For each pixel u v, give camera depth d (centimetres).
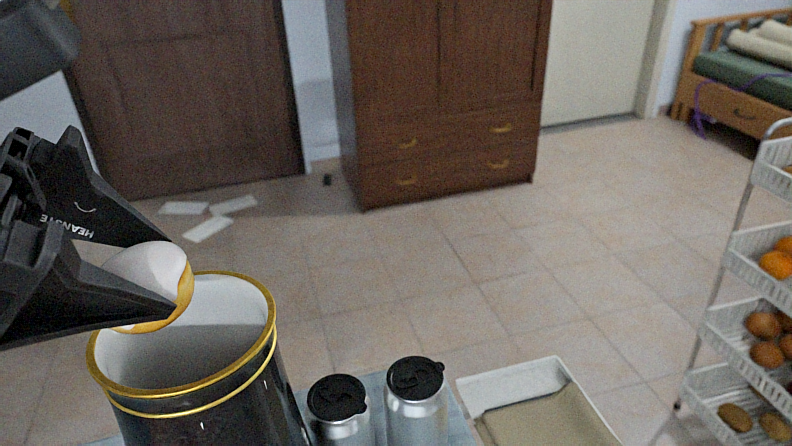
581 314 206.5
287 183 303.9
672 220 256.2
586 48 331.6
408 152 260.0
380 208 277.0
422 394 55.0
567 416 67.6
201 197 294.8
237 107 283.9
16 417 179.2
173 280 31.1
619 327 200.0
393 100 246.0
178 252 32.5
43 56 22.8
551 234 251.1
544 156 317.0
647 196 275.0
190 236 263.2
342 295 221.8
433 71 244.2
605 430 64.5
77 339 207.9
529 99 262.9
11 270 22.5
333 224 266.5
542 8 242.2
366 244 251.1
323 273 234.5
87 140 272.9
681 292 214.5
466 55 243.7
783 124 122.5
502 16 240.0
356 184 273.7
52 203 32.3
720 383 167.8
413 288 223.5
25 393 187.3
